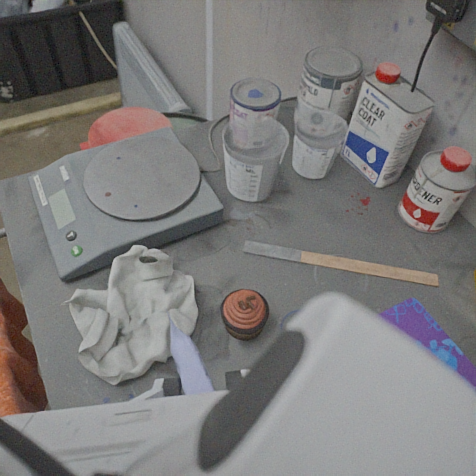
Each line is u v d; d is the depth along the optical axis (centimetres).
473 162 68.6
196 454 8.1
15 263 63.5
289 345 8.7
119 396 52.5
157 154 71.0
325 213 72.5
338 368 7.7
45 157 205.9
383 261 66.9
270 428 7.3
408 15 70.1
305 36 96.1
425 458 7.7
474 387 55.1
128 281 60.1
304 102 81.0
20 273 62.5
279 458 7.2
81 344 51.1
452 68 66.2
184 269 64.3
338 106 79.1
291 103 91.2
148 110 118.7
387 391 7.8
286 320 59.9
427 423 7.8
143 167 69.0
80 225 63.4
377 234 70.2
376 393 7.7
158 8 176.9
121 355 52.6
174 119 136.0
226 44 132.6
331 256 66.6
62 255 61.6
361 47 81.9
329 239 69.1
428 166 65.5
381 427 7.6
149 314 58.9
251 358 56.3
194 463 8.1
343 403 7.6
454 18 56.0
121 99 221.7
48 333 57.1
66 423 18.1
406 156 72.7
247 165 65.2
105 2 207.3
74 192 67.0
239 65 129.6
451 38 64.7
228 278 63.7
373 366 7.8
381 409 7.7
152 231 62.7
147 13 192.2
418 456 7.7
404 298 63.0
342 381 7.7
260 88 77.3
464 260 67.8
